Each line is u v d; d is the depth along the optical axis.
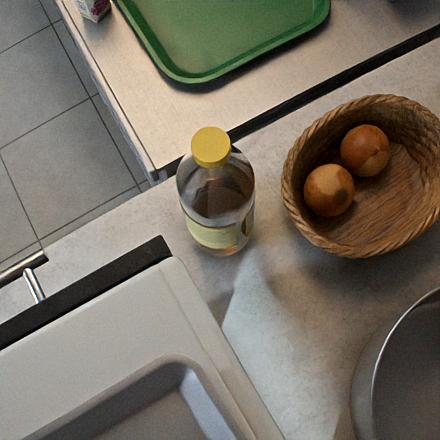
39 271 0.789
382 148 0.759
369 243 0.774
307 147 0.763
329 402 0.736
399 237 0.705
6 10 1.955
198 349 0.429
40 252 0.473
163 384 0.413
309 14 0.875
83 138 1.814
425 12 0.879
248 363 0.752
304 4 0.880
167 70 0.836
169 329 0.433
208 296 0.775
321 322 0.762
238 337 0.760
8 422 0.417
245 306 0.770
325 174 0.745
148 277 0.443
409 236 0.704
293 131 0.831
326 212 0.757
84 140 1.812
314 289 0.774
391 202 0.795
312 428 0.728
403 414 0.723
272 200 0.806
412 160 0.807
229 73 0.857
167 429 0.411
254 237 0.793
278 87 0.849
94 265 0.789
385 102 0.755
